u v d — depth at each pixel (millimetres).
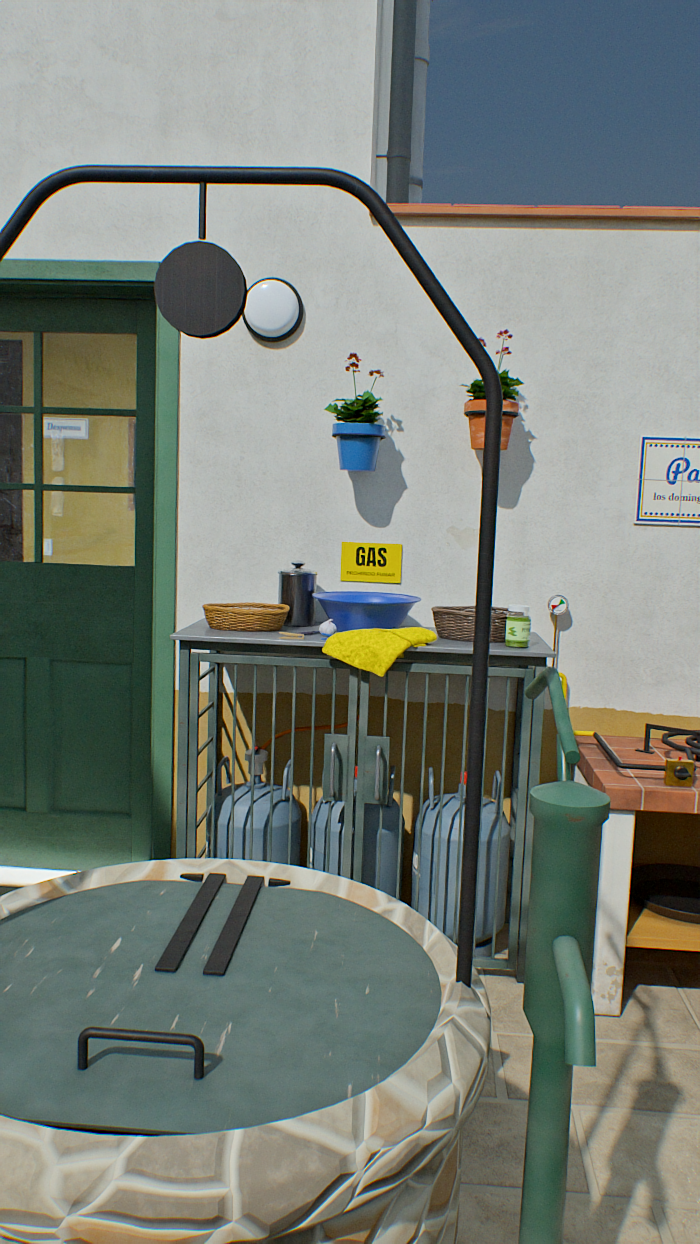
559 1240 1408
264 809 2917
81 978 1339
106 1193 943
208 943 1459
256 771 3002
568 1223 1868
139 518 3350
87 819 3494
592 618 3114
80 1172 955
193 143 3037
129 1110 1054
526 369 3043
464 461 3092
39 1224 950
